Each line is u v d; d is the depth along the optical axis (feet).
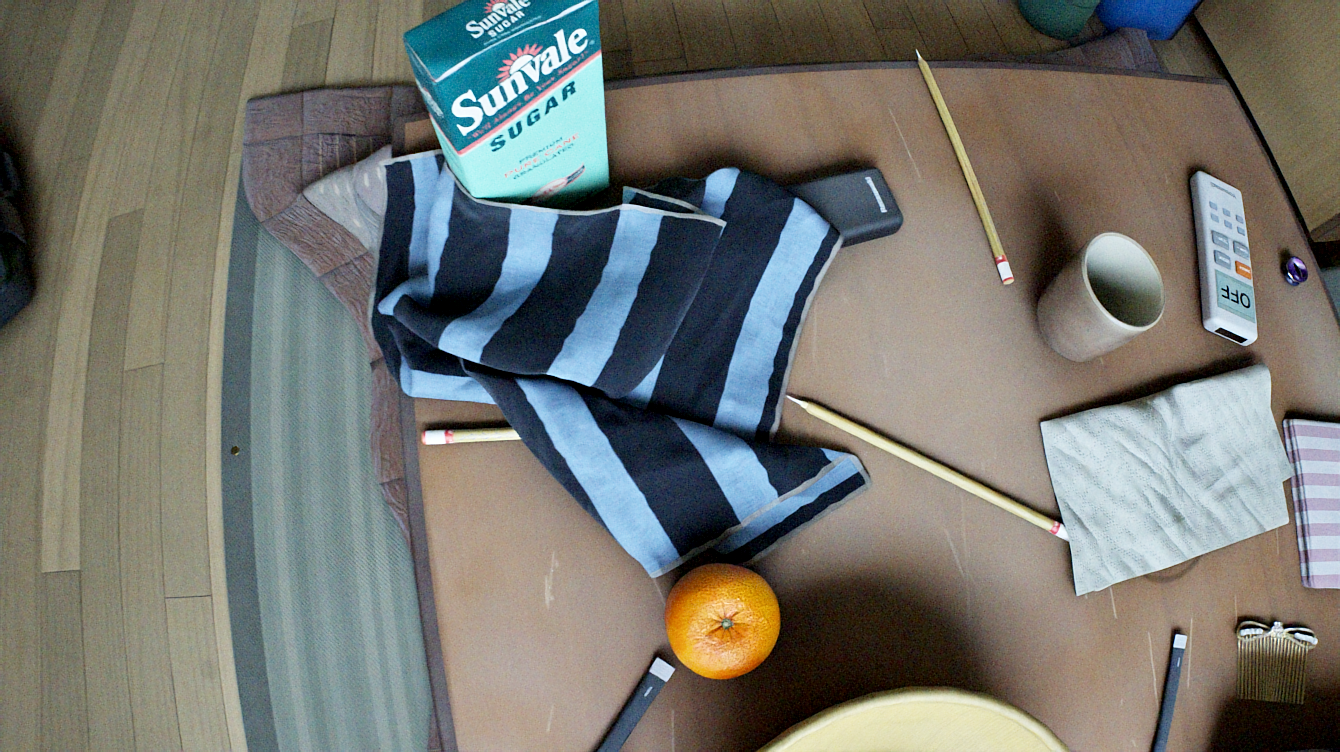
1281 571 1.425
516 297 1.449
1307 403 1.567
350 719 2.376
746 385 1.477
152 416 2.672
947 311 1.577
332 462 2.654
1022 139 1.739
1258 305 1.646
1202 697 1.332
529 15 1.060
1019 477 1.473
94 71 3.236
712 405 1.451
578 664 1.331
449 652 1.324
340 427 2.695
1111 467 1.468
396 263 1.551
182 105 3.152
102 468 2.589
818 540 1.420
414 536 1.388
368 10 3.344
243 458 2.637
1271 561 1.432
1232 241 1.626
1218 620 1.387
